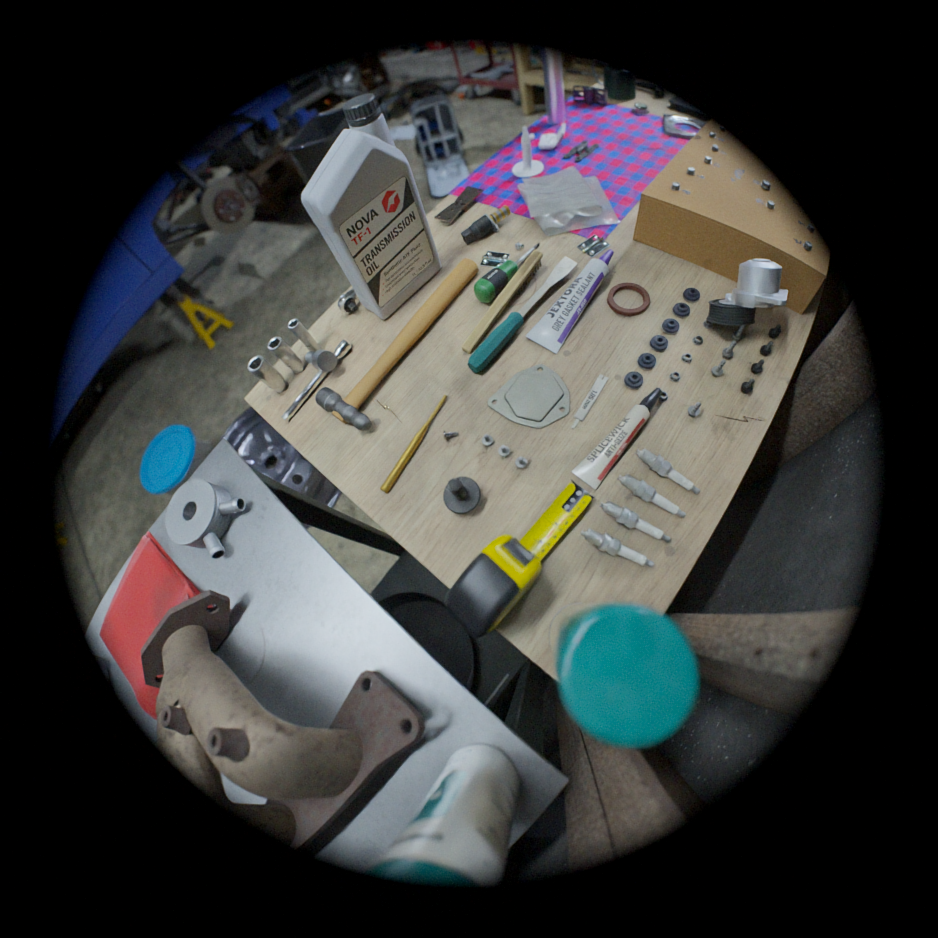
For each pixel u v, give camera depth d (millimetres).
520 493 426
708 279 482
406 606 987
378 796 288
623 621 163
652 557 373
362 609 353
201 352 1878
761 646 197
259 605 375
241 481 438
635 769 229
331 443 503
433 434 477
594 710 152
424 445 474
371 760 272
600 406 445
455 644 929
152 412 1797
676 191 454
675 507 376
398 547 1008
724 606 484
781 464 589
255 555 397
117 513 1601
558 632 226
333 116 1702
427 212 1910
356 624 349
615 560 380
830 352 378
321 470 491
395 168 416
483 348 479
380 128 376
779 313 442
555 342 486
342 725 301
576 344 484
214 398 1719
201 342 1911
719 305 413
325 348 572
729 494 379
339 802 262
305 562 383
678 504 387
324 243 1996
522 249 568
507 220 601
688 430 413
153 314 2164
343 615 354
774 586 388
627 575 372
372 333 563
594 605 196
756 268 368
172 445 1271
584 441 433
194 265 2265
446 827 165
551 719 772
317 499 1308
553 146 649
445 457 462
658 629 158
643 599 361
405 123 2382
